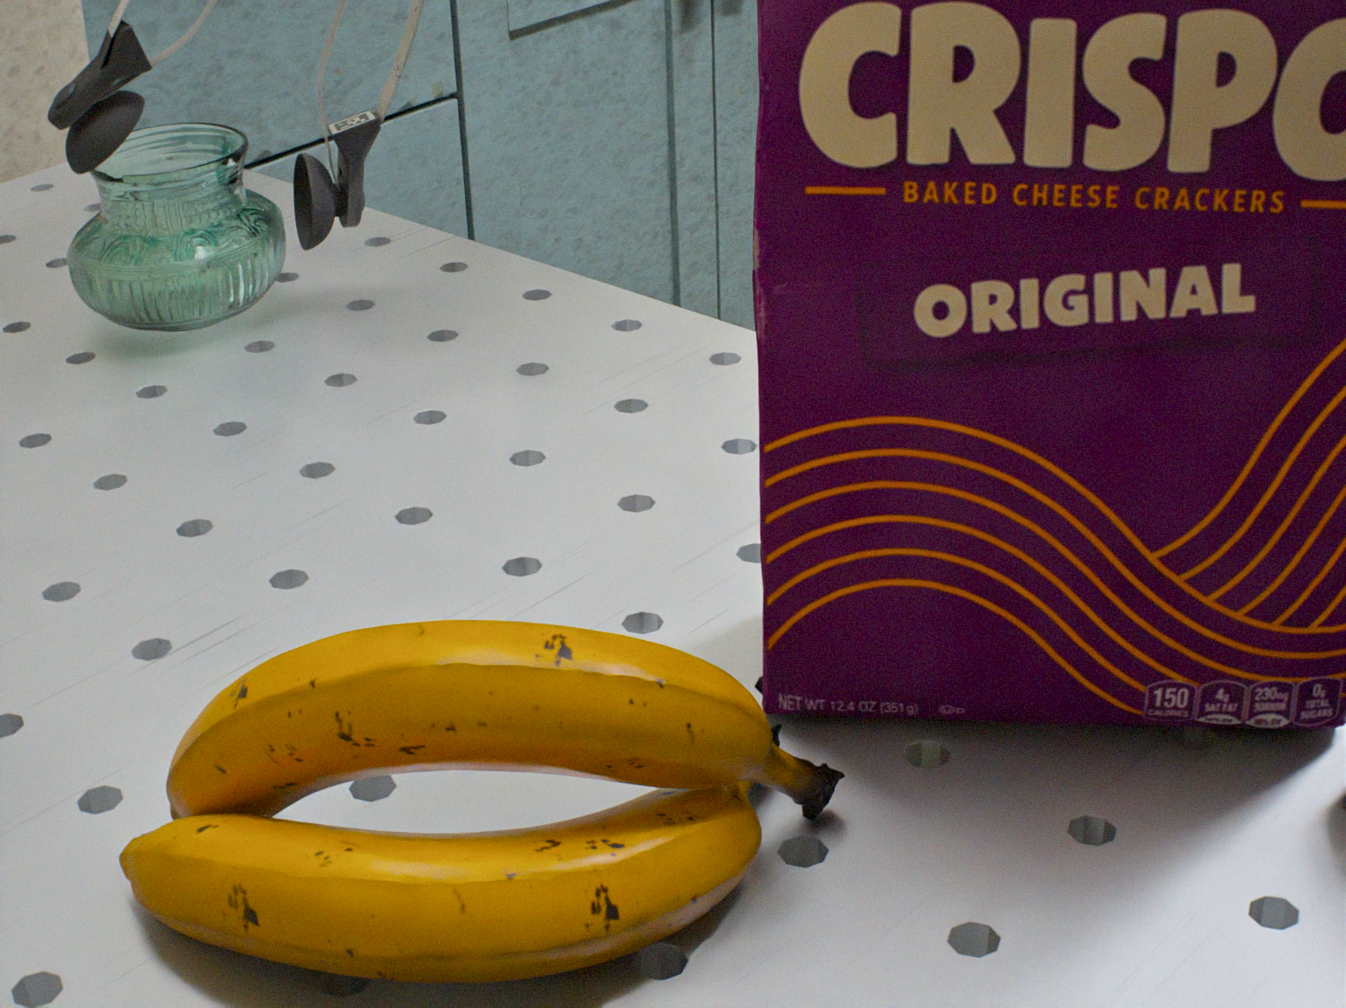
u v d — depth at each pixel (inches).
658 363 28.72
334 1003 16.88
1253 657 19.13
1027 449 18.49
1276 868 18.00
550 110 62.68
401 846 16.55
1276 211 17.12
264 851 16.66
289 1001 16.91
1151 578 18.84
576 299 31.02
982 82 16.81
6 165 40.58
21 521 25.05
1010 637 19.34
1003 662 19.48
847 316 18.27
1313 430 17.99
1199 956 16.98
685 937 17.54
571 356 29.06
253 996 16.98
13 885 18.41
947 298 18.06
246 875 16.56
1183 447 18.23
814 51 16.96
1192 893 17.75
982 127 17.07
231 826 17.11
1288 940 17.09
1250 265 17.43
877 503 18.99
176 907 16.99
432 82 57.85
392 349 29.54
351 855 16.46
